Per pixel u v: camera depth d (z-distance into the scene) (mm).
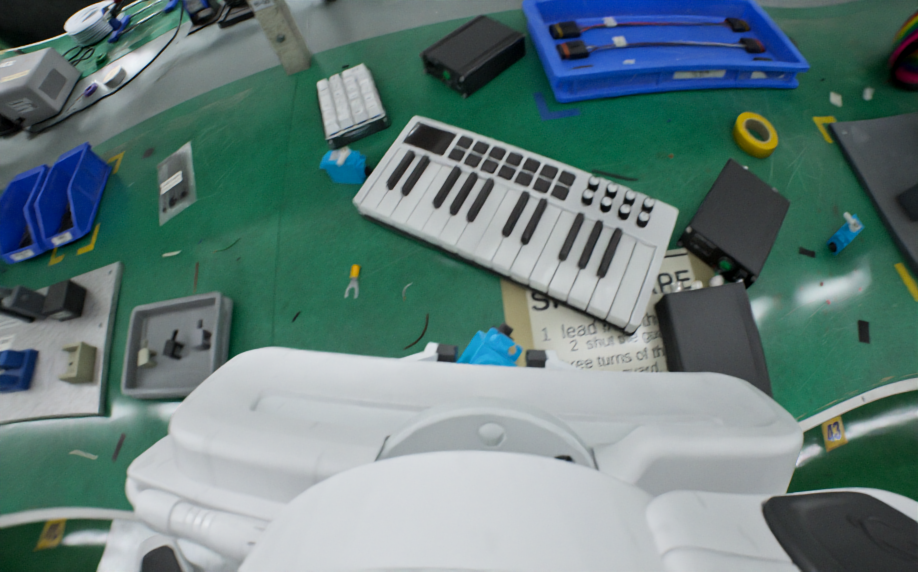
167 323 457
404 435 98
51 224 548
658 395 133
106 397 437
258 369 140
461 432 96
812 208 412
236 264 485
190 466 96
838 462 907
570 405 127
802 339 358
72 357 435
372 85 547
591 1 542
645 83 496
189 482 95
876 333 340
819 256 388
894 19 532
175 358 427
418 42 605
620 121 494
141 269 509
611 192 404
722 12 545
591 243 392
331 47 635
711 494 55
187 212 534
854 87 481
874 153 416
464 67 512
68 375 407
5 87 703
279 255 480
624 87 498
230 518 84
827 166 431
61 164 563
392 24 638
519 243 411
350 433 106
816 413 325
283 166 537
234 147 571
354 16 667
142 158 608
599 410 124
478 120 521
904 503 52
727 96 493
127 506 377
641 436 90
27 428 435
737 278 374
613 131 488
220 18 731
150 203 558
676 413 120
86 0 1242
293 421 109
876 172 404
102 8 837
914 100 456
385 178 465
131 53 819
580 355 389
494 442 98
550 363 186
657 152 469
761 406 111
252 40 695
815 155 440
